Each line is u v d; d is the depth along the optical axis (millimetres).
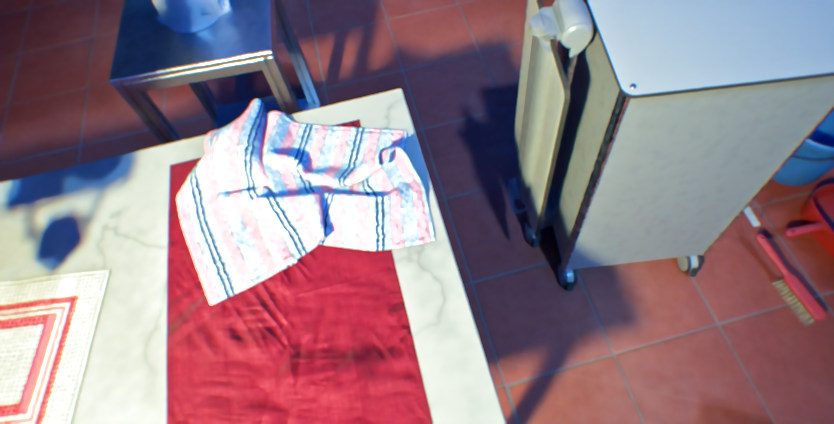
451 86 2100
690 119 986
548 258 1686
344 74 2176
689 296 1589
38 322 862
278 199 899
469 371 778
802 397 1422
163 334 839
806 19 947
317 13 2390
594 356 1516
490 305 1618
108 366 818
